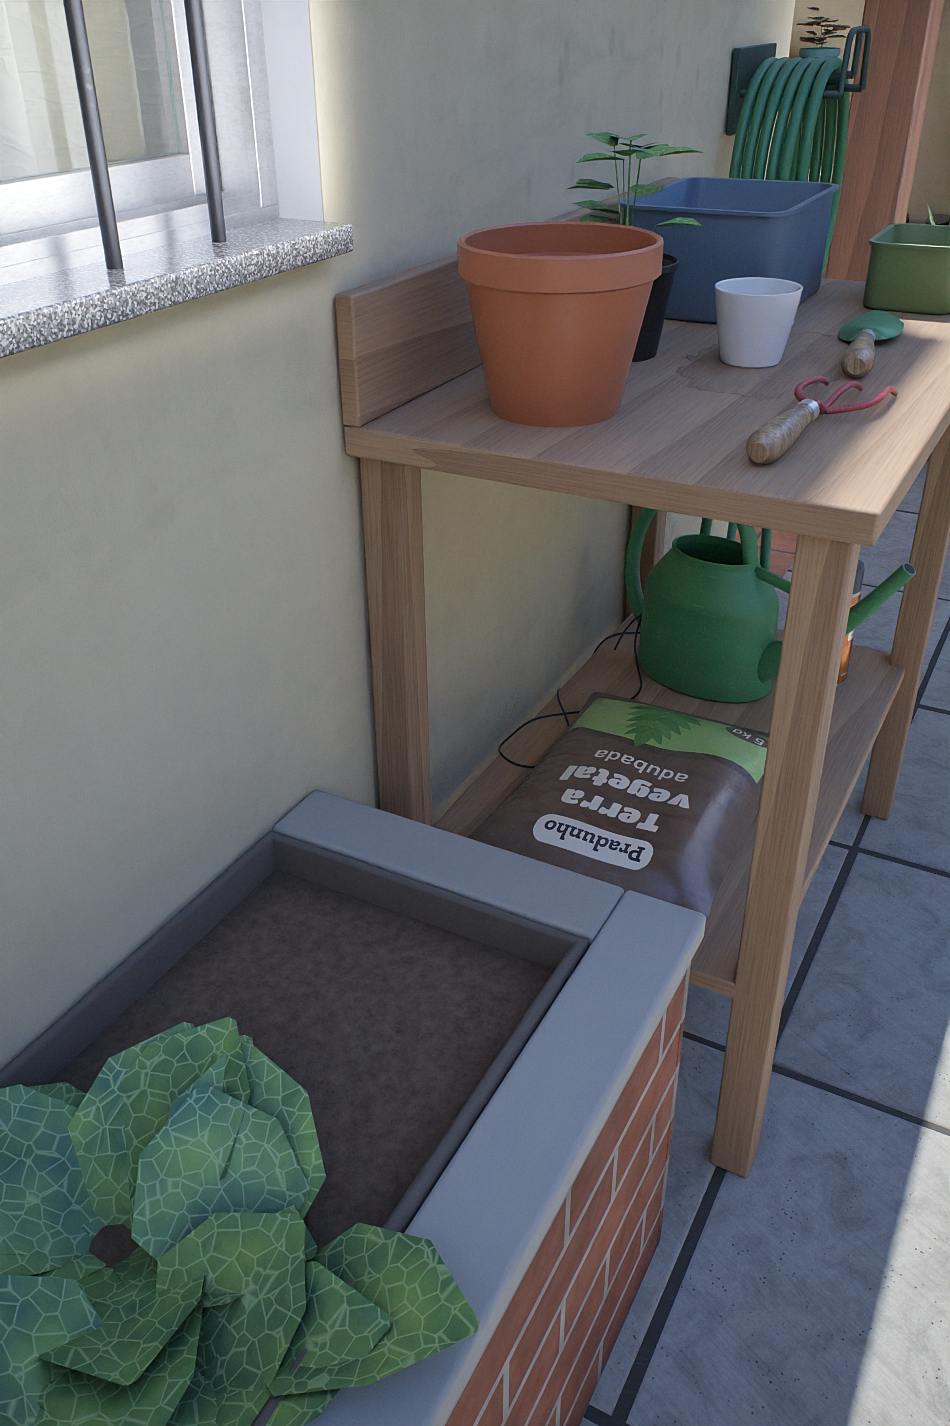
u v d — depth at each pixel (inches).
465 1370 28.53
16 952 35.95
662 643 68.55
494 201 50.96
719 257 55.42
